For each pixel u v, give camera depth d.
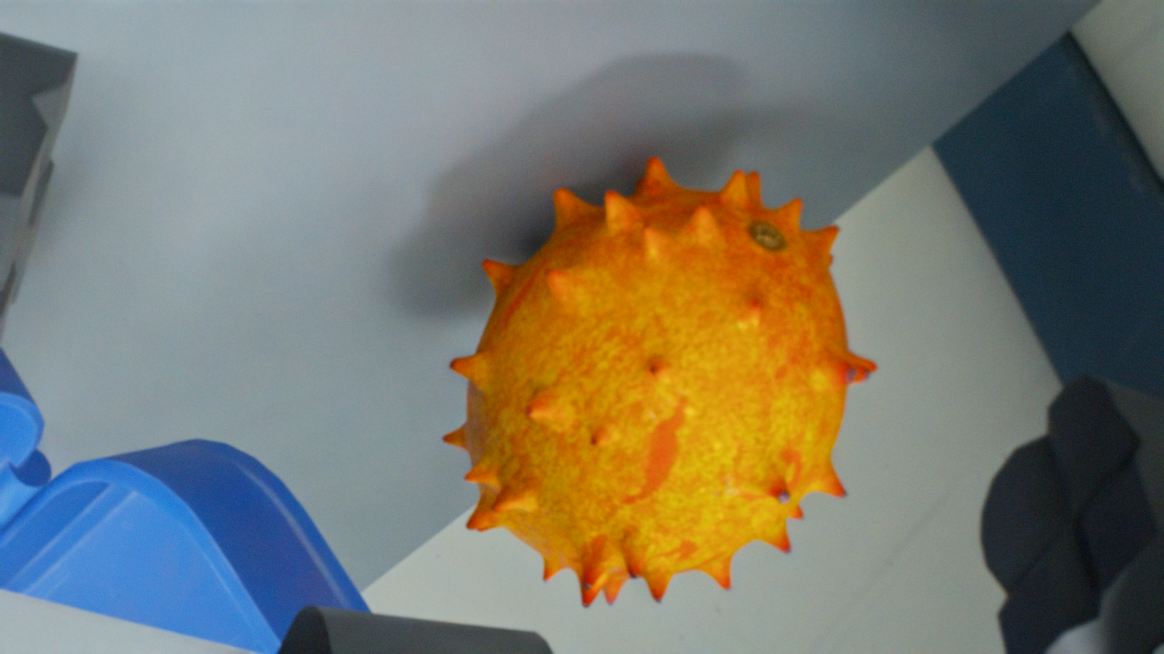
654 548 0.322
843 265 0.503
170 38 0.237
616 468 0.312
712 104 0.327
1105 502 0.096
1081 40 0.416
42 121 0.084
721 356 0.295
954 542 0.481
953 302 0.471
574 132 0.317
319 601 0.247
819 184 0.393
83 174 0.265
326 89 0.268
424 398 0.435
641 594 0.597
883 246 0.489
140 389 0.358
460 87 0.283
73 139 0.253
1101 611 0.096
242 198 0.293
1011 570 0.108
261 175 0.288
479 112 0.295
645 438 0.305
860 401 0.505
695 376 0.296
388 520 0.537
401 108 0.283
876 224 0.490
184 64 0.245
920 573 0.493
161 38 0.236
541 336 0.318
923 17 0.320
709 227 0.300
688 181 0.361
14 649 0.051
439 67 0.274
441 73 0.276
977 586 0.476
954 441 0.477
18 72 0.086
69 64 0.088
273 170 0.288
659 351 0.297
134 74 0.243
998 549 0.109
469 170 0.316
